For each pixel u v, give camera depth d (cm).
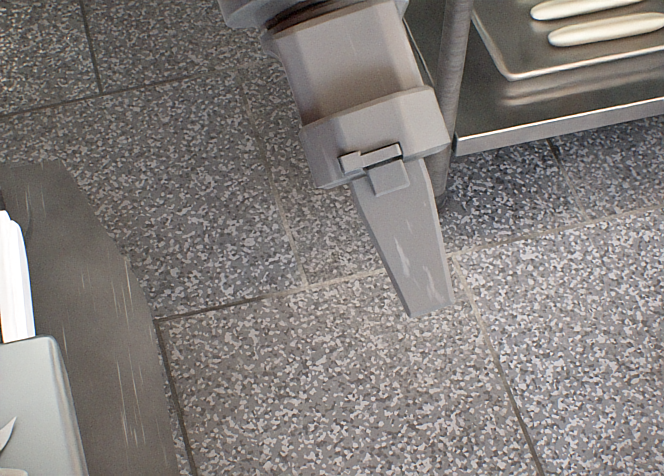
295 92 49.7
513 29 173.4
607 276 167.1
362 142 47.6
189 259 167.2
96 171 175.4
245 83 185.5
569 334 161.7
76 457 67.5
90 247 147.1
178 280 165.3
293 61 49.5
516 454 151.7
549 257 168.7
